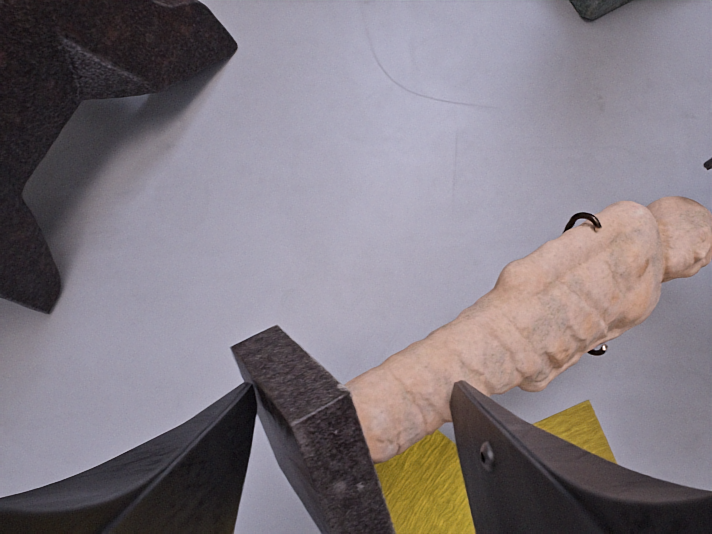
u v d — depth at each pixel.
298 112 0.318
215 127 0.316
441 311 0.303
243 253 0.305
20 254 0.252
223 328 0.299
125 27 0.251
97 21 0.238
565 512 0.076
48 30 0.217
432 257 0.307
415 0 0.329
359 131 0.317
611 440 0.294
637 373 0.299
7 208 0.232
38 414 0.291
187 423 0.108
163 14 0.265
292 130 0.316
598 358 0.300
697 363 0.301
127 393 0.293
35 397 0.292
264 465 0.289
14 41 0.207
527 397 0.297
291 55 0.323
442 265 0.306
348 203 0.311
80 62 0.239
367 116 0.318
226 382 0.295
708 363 0.301
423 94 0.321
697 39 0.329
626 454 0.293
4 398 0.292
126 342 0.297
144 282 0.302
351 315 0.301
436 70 0.323
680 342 0.302
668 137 0.319
